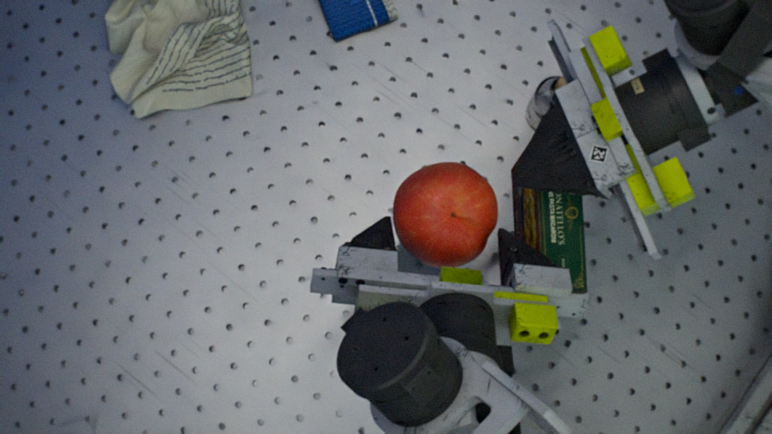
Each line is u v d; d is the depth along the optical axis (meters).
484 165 0.925
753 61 0.622
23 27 0.943
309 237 0.909
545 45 0.948
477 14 0.952
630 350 0.896
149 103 0.904
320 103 0.932
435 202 0.753
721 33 0.630
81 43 0.939
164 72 0.908
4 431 0.869
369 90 0.935
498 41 0.947
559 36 0.760
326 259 0.906
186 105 0.928
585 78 0.732
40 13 0.944
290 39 0.951
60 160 0.917
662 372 0.893
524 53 0.946
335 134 0.927
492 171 0.924
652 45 0.950
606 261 0.911
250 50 0.940
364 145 0.926
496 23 0.951
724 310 0.905
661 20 0.956
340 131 0.928
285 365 0.888
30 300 0.892
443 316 0.669
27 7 0.945
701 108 0.690
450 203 0.754
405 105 0.934
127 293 0.896
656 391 0.890
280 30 0.945
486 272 0.907
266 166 0.920
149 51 0.912
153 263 0.902
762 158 0.932
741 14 0.619
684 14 0.622
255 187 0.916
